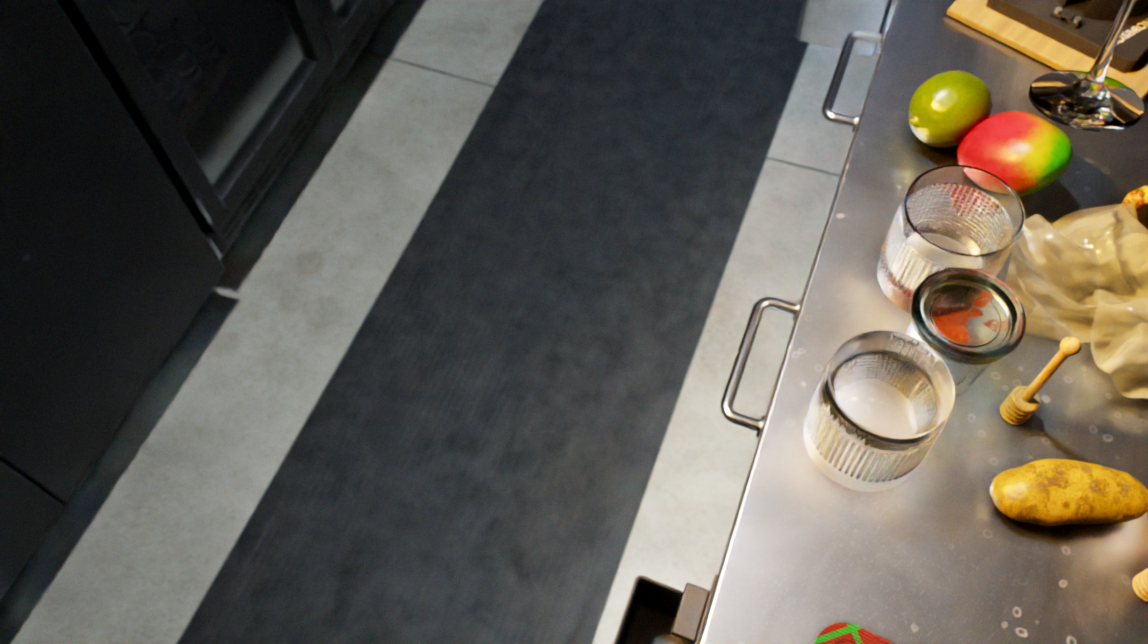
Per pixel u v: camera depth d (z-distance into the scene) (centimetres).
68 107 132.6
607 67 214.4
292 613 155.9
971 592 66.7
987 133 79.8
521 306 183.4
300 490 166.5
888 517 69.6
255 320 185.1
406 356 179.0
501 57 218.1
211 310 186.7
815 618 66.2
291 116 184.8
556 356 177.5
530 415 171.5
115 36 137.5
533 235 191.9
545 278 186.3
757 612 66.6
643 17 221.8
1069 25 90.0
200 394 177.4
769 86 209.1
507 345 179.1
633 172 198.9
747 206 193.5
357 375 177.4
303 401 175.7
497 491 164.5
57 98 130.4
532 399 173.1
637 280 185.1
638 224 192.1
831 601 66.8
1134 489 66.7
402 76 216.4
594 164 200.5
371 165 203.6
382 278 188.7
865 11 125.2
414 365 177.9
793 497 70.6
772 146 201.1
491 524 161.6
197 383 178.6
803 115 205.0
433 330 181.6
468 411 172.5
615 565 157.4
